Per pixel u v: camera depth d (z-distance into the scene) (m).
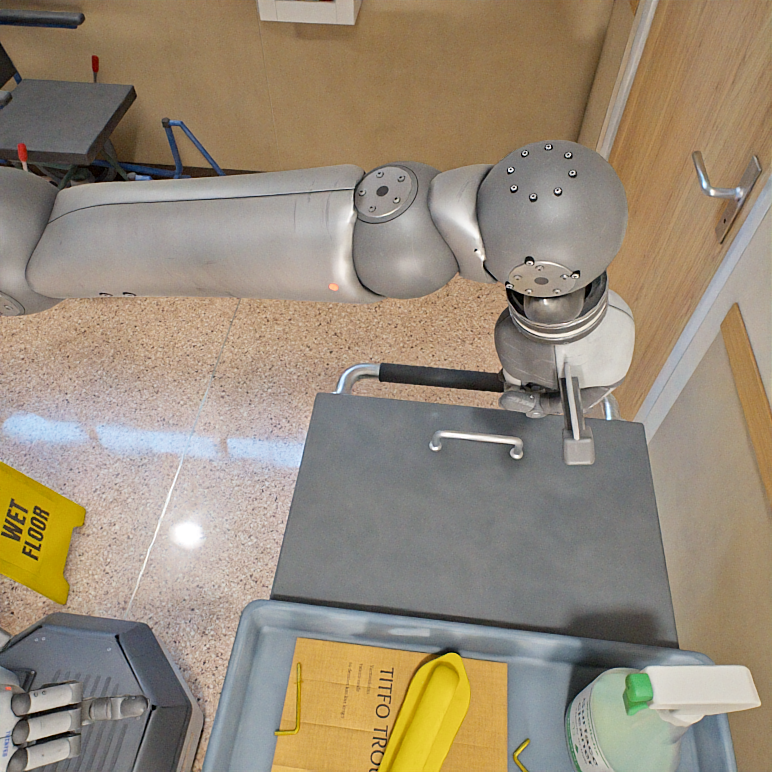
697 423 1.089
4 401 2.049
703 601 1.005
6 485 1.541
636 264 1.569
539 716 0.668
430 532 0.781
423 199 0.316
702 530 1.032
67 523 1.721
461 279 2.390
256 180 0.350
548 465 0.839
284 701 0.678
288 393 2.065
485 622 0.715
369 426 0.877
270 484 1.861
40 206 0.403
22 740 0.557
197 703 1.504
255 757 0.646
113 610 1.639
